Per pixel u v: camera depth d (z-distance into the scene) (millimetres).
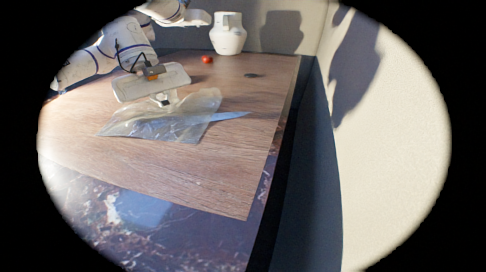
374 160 257
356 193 280
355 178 301
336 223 312
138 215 264
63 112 532
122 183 313
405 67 215
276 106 577
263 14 1369
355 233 237
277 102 601
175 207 281
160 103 453
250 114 530
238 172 345
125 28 349
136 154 378
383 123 257
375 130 277
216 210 279
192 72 862
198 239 239
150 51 398
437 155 139
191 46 1770
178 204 285
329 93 686
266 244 889
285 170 1329
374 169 250
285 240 677
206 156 379
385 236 171
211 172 343
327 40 1023
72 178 314
